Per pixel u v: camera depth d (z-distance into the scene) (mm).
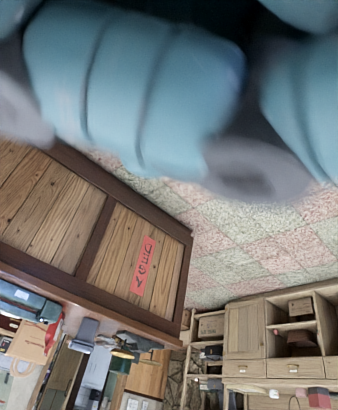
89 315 1454
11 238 1301
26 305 1283
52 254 1405
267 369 2419
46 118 52
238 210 2001
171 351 4034
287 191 52
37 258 1346
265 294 2934
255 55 51
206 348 3223
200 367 3512
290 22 55
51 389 5216
